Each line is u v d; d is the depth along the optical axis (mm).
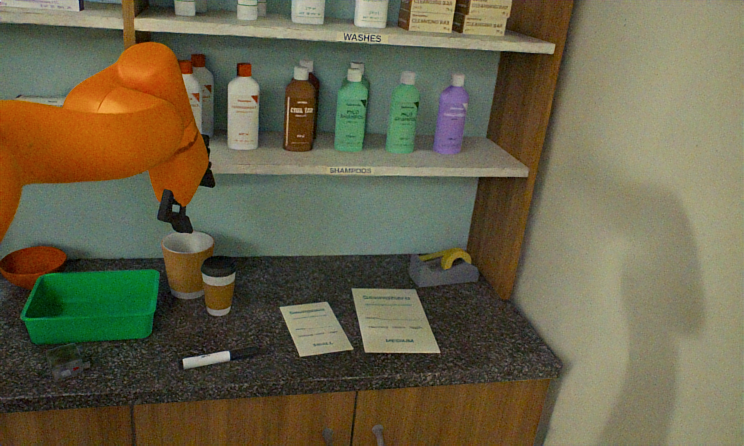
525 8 1202
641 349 938
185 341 1074
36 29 1122
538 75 1152
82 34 1139
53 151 584
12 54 1131
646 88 929
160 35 1166
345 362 1055
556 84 1177
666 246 886
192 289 1190
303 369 1028
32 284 1153
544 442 1217
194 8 1040
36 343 1026
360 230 1413
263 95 1248
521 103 1217
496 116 1327
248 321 1147
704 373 816
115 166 629
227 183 1308
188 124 810
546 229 1212
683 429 852
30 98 1079
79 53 1151
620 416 986
